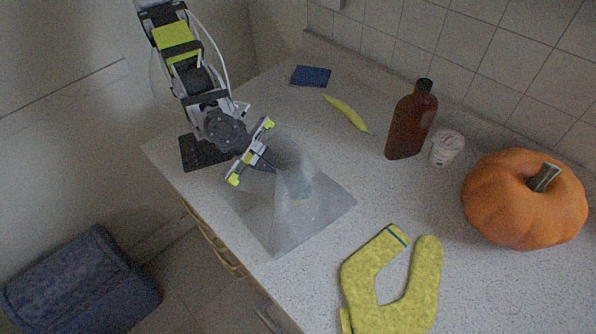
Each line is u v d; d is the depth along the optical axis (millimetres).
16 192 975
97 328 1215
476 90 716
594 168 627
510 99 670
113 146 1127
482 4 602
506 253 610
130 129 1137
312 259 624
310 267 614
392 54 830
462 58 696
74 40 858
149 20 569
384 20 786
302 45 1090
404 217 669
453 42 690
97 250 1079
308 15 974
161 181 1388
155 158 806
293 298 580
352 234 652
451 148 680
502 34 607
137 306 1329
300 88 946
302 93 932
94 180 1150
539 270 586
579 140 614
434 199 692
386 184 722
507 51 619
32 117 879
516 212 525
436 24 694
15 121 854
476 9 615
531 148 683
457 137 698
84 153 1064
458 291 572
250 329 1388
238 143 626
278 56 1240
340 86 943
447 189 706
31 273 1031
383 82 891
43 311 1003
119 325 1318
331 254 628
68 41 849
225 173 644
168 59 565
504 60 633
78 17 834
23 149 921
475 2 609
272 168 685
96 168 1128
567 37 533
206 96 545
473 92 724
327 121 856
